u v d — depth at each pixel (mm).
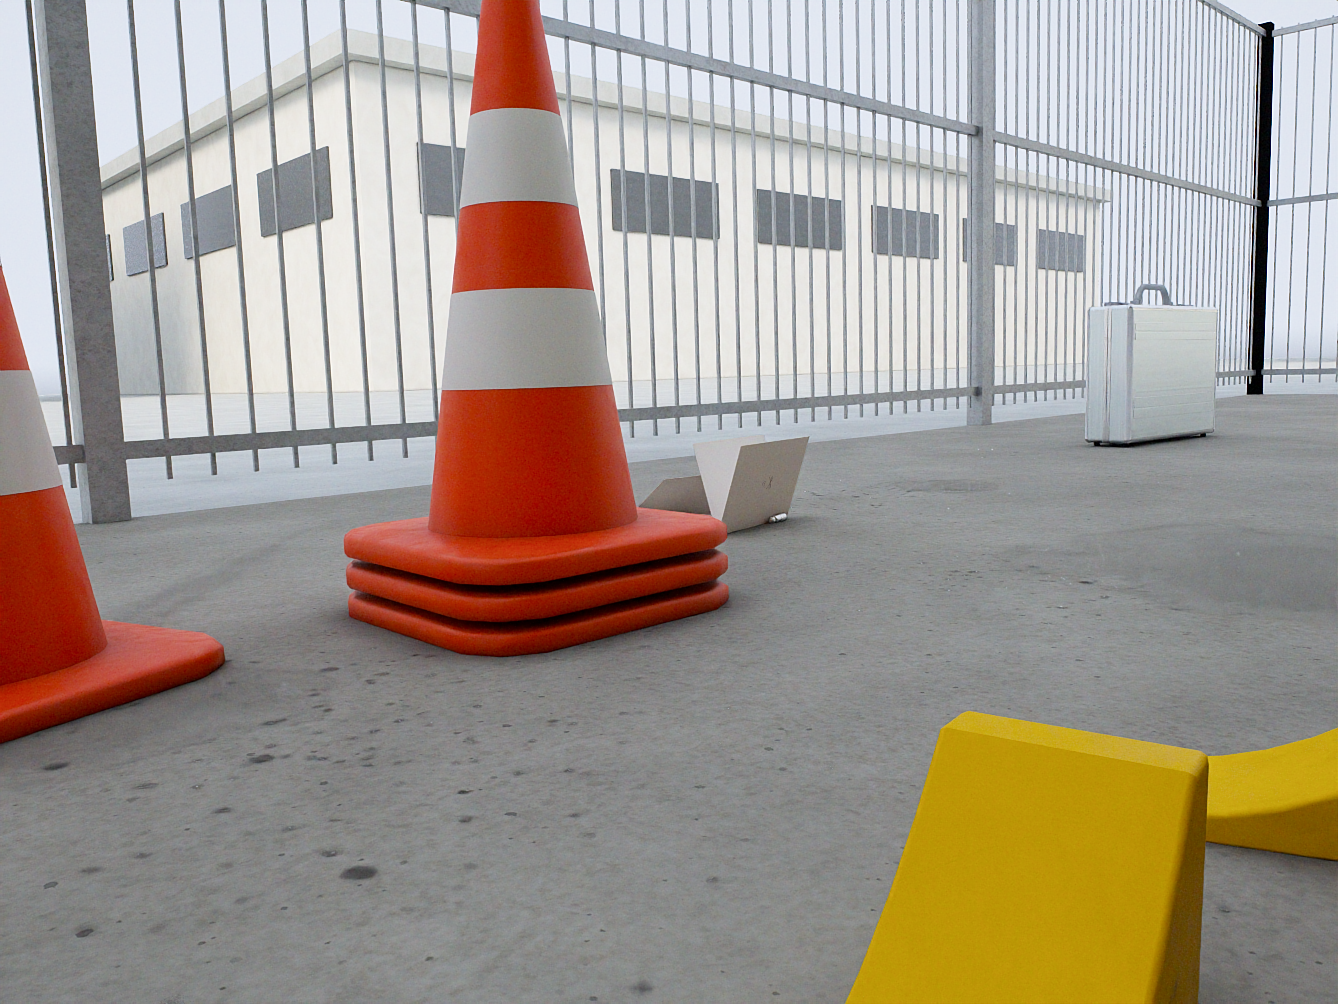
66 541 762
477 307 905
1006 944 298
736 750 605
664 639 859
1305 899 418
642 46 2426
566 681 751
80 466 1703
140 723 684
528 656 820
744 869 461
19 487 723
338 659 827
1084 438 2820
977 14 3378
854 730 632
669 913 426
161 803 552
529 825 513
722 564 971
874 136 3059
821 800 532
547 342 901
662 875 458
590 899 439
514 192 899
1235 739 596
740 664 780
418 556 863
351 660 823
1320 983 362
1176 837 296
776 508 1484
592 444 920
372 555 923
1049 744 330
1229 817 466
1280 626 837
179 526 1626
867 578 1077
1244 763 516
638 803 535
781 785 553
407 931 417
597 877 458
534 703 703
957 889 315
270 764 604
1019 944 296
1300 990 358
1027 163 3668
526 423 894
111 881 465
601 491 923
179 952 406
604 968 388
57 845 503
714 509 1390
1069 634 835
